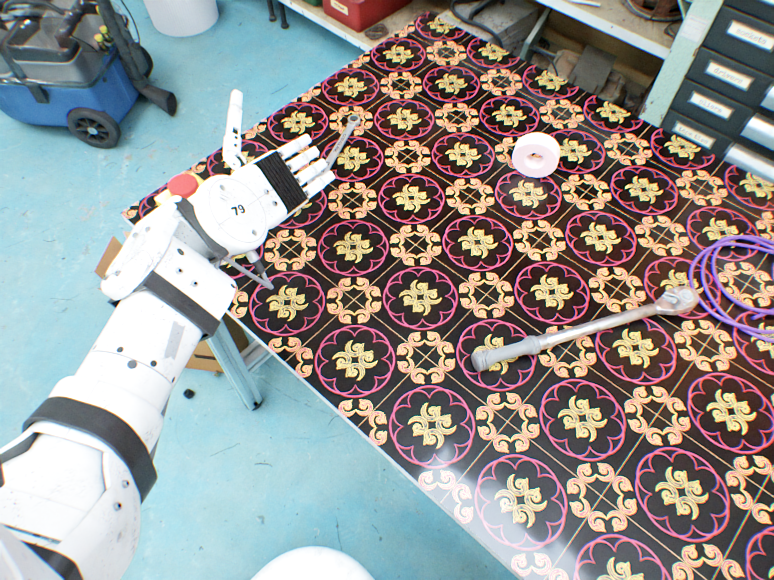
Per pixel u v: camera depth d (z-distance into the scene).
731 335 0.737
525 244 0.818
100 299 1.674
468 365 0.713
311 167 0.777
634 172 0.896
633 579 0.582
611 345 0.729
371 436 0.664
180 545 1.310
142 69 1.951
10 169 1.963
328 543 1.312
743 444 0.659
